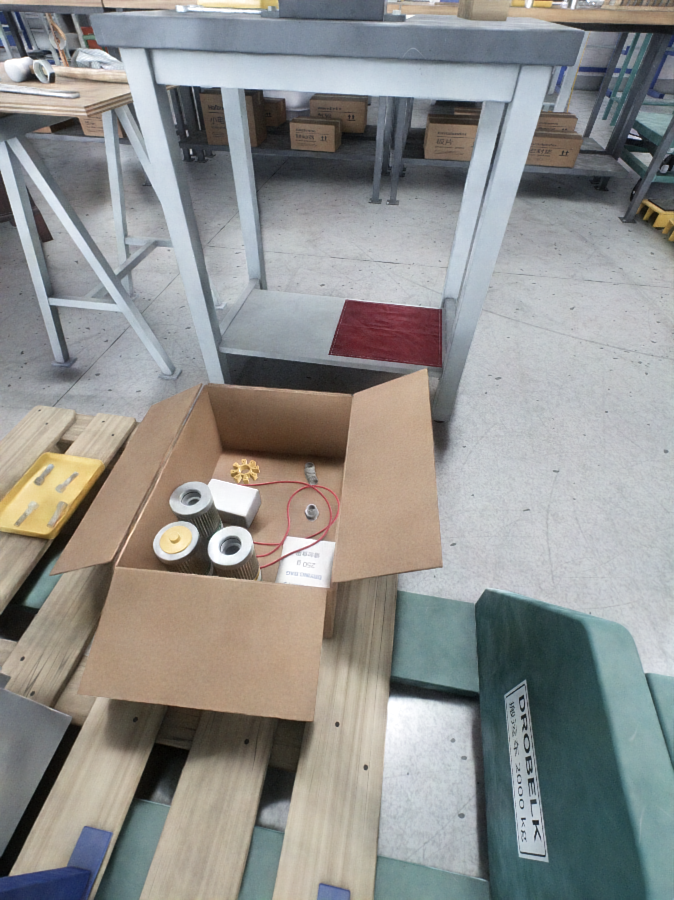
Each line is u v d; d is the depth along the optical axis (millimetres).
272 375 1408
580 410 1316
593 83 5888
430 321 1320
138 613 563
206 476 918
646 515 1052
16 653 698
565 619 457
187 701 520
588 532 1015
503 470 1143
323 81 731
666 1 1897
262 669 533
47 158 3127
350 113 2971
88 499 1054
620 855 323
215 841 548
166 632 552
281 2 697
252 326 1283
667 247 2204
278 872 530
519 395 1361
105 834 545
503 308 1741
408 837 642
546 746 461
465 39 640
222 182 2817
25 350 1479
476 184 1176
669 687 377
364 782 592
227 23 672
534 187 2865
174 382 1374
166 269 1927
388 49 662
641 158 3442
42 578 844
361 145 2804
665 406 1337
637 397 1364
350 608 759
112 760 604
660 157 2213
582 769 388
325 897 511
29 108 851
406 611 812
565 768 417
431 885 563
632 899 305
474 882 565
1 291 1760
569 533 1012
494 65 681
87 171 2927
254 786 587
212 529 730
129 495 693
